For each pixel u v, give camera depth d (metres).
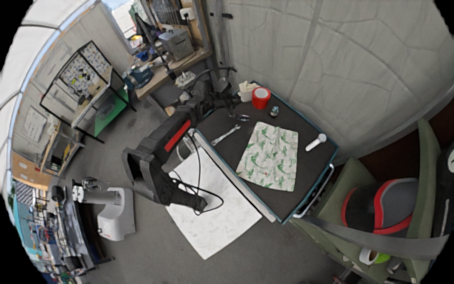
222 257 0.876
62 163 1.226
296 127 0.557
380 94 0.249
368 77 0.263
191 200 0.355
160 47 1.093
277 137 0.517
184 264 0.831
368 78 0.266
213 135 0.577
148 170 0.160
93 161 1.482
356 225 0.235
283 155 0.500
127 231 0.856
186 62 0.818
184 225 0.462
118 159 1.462
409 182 0.127
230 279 0.741
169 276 0.734
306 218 0.397
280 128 0.563
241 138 0.558
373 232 0.156
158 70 0.829
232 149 0.538
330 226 0.247
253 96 0.568
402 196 0.163
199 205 0.403
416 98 0.119
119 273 0.608
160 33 1.111
